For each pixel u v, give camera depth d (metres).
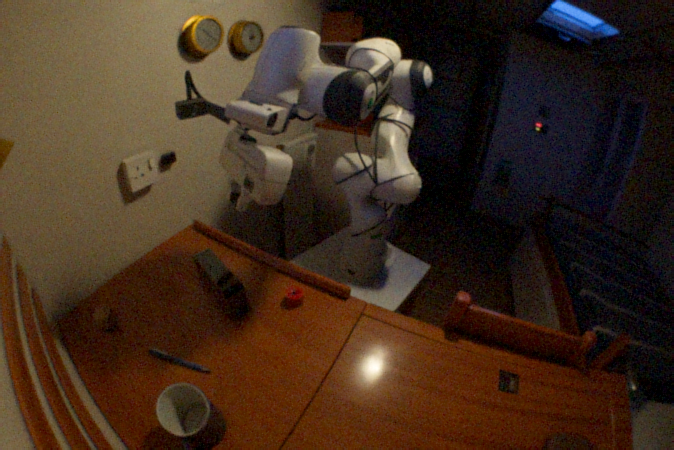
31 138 0.231
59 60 0.221
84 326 0.365
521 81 1.797
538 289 1.135
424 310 1.477
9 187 0.204
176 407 0.274
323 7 0.951
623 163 1.232
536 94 1.780
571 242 1.109
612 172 1.296
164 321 0.443
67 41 0.215
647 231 1.082
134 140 0.494
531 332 0.418
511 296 1.587
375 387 0.391
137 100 0.457
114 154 0.453
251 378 0.382
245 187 0.377
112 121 0.416
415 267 0.913
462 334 0.502
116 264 0.531
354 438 0.311
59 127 0.291
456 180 3.438
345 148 1.283
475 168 2.836
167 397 0.257
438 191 3.017
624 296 0.742
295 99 0.370
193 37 0.479
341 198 1.439
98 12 0.242
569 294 0.862
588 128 1.626
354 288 0.807
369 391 0.384
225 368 0.389
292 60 0.321
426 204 2.679
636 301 0.700
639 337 0.517
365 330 0.495
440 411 0.348
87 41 0.261
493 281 1.719
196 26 0.467
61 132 0.300
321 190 1.472
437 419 0.335
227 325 0.467
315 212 1.568
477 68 3.025
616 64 0.995
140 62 0.415
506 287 1.666
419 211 2.530
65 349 0.297
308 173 1.270
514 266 1.629
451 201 2.817
